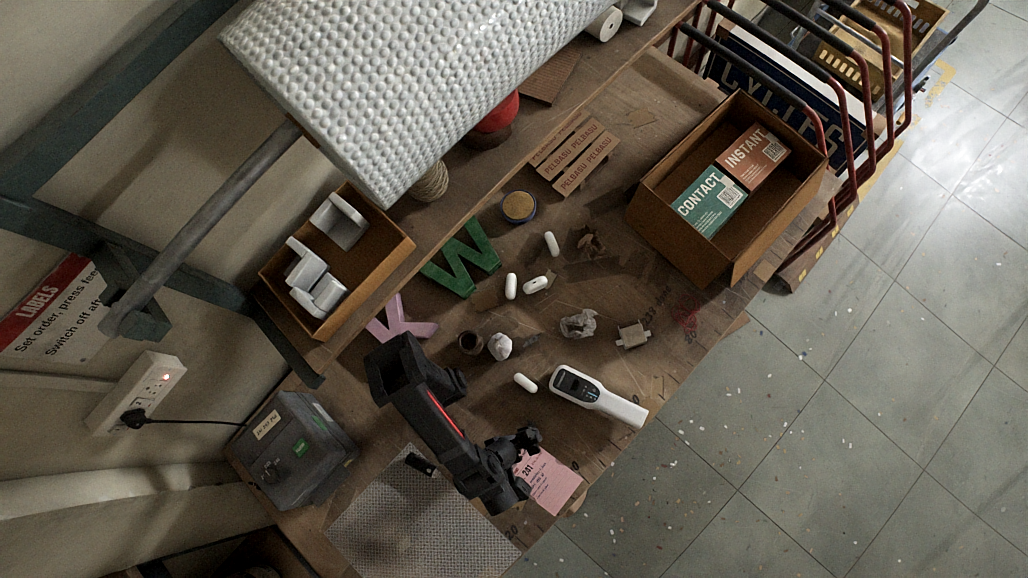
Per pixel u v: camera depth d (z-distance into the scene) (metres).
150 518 0.974
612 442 1.088
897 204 1.959
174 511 1.039
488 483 0.826
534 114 0.886
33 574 0.793
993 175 1.947
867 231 1.944
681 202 1.108
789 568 1.676
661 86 1.285
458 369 1.068
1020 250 1.858
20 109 0.430
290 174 0.790
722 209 1.096
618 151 1.249
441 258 1.224
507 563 1.045
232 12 0.523
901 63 1.497
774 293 1.924
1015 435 1.693
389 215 0.865
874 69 1.752
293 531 1.100
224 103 0.600
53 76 0.432
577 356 1.139
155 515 0.983
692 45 1.798
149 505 0.939
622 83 1.297
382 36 0.419
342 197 0.854
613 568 1.743
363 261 0.845
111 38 0.446
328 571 1.071
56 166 0.442
